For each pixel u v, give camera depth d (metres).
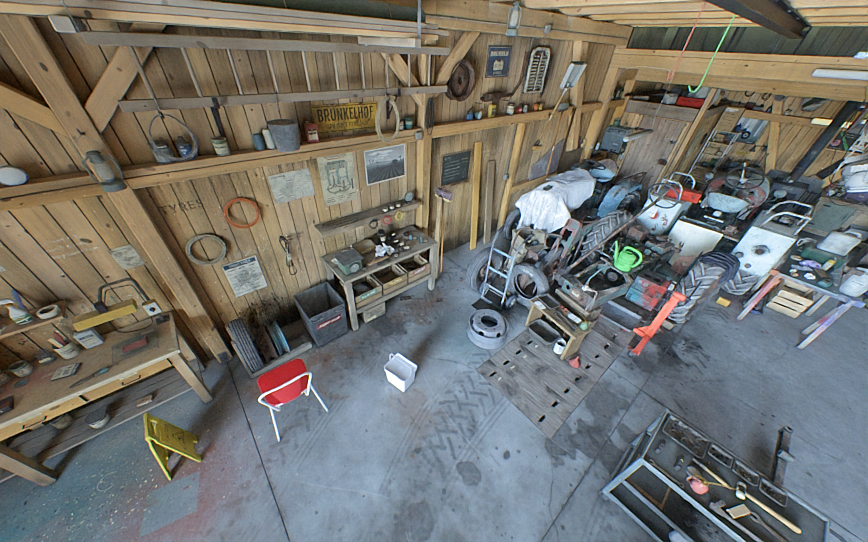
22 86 1.804
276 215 3.167
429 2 2.920
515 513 2.447
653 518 2.306
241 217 2.953
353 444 2.816
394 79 3.275
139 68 1.949
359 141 3.220
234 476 2.573
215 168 2.510
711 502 1.860
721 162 7.664
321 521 2.356
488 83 4.176
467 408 3.141
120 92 1.985
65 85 1.818
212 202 2.732
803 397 3.406
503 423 3.031
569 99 5.680
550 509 2.478
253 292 3.425
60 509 2.350
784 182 6.532
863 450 2.962
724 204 4.498
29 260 2.171
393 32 2.024
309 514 2.388
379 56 3.054
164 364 2.587
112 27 1.909
